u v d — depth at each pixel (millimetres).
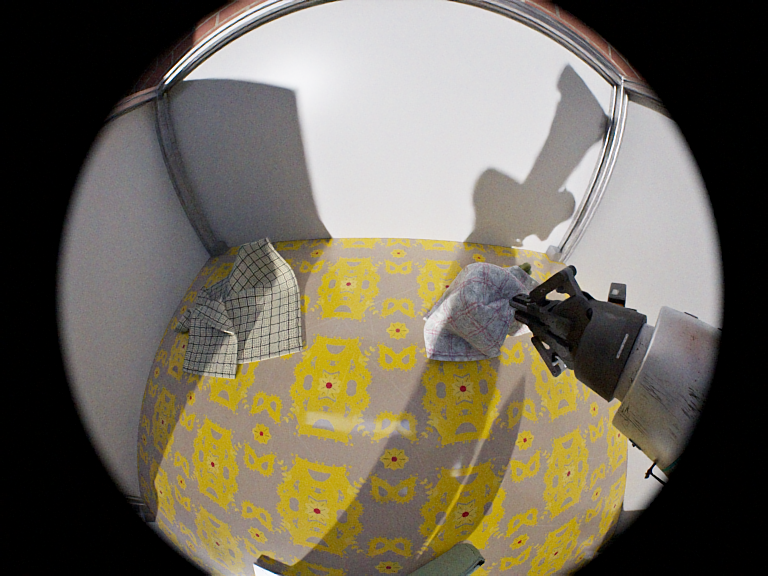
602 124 121
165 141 136
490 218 418
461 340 297
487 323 214
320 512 133
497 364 276
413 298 364
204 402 208
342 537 107
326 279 397
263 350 287
